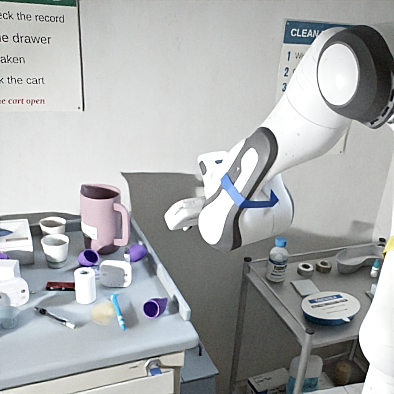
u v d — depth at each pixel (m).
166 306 1.309
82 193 1.438
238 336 1.953
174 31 1.454
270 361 2.343
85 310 1.257
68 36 1.340
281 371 2.079
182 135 1.619
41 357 1.107
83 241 1.522
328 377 2.234
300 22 1.595
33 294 1.285
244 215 0.918
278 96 1.688
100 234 1.436
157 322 1.252
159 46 1.456
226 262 1.948
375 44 0.605
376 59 0.602
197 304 1.988
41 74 1.357
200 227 0.960
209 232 0.938
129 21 1.391
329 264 1.882
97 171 1.558
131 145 1.564
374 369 0.810
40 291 1.298
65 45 1.347
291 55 1.636
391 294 0.679
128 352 1.163
